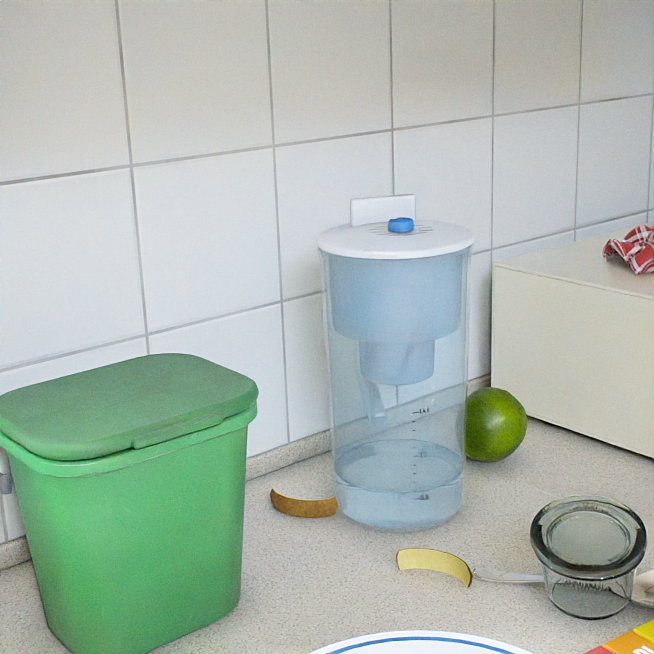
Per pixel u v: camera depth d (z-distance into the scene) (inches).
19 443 27.90
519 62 46.11
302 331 41.45
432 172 44.14
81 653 29.91
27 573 34.91
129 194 35.40
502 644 27.39
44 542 29.41
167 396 29.92
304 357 41.79
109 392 30.42
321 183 40.51
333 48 39.54
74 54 33.17
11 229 33.05
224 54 36.61
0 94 31.95
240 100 37.41
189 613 30.83
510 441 40.65
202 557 30.55
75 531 28.10
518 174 47.59
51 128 33.19
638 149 52.91
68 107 33.40
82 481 27.49
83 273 34.93
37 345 34.42
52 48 32.68
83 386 30.99
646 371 40.44
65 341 35.03
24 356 34.22
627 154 52.42
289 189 39.60
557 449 42.81
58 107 33.19
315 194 40.44
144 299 36.62
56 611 30.35
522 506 38.15
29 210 33.29
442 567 34.00
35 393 30.57
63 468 27.06
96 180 34.54
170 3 34.90
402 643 27.69
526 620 31.18
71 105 33.45
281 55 38.12
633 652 27.64
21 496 29.84
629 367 41.03
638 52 51.28
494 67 45.19
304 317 41.37
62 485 27.61
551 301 43.37
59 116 33.28
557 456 42.16
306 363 41.92
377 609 32.04
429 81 42.97
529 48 46.32
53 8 32.43
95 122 34.09
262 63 37.68
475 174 45.81
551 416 44.73
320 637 30.74
